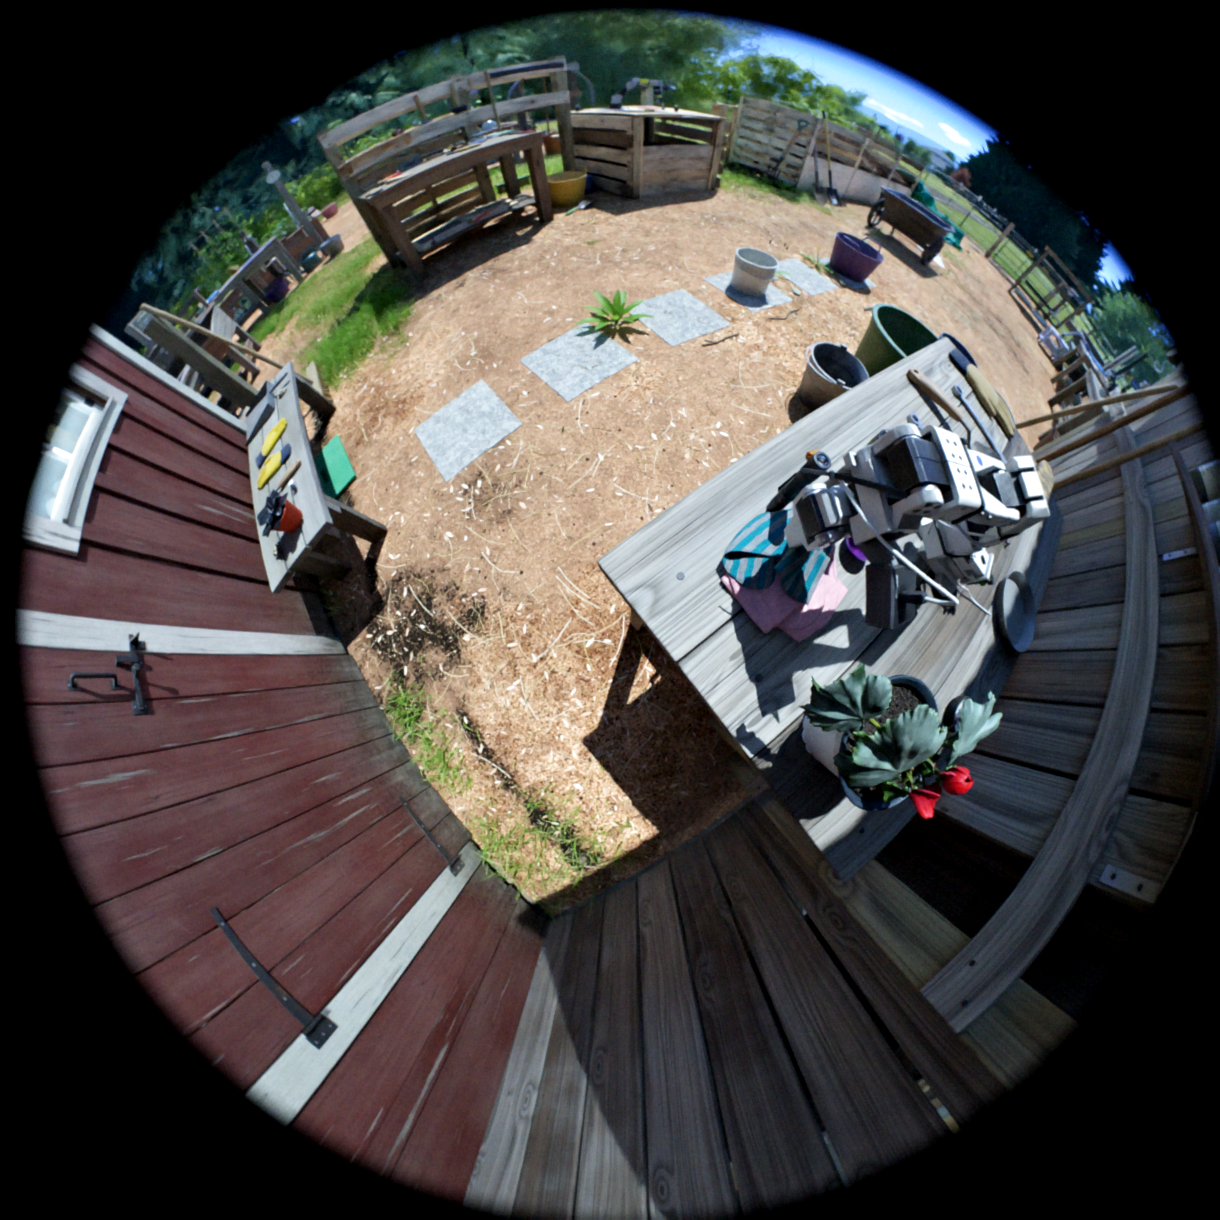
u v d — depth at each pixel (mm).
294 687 803
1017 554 369
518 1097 235
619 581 365
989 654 356
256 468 823
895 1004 195
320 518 799
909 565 168
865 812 343
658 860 1154
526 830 1118
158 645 317
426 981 483
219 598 615
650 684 1206
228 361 1159
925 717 168
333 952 344
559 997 613
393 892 646
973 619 361
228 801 366
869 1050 141
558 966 767
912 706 254
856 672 203
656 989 530
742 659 359
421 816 990
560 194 1322
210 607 565
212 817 297
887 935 257
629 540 368
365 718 1063
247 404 916
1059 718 253
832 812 344
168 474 408
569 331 1321
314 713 831
